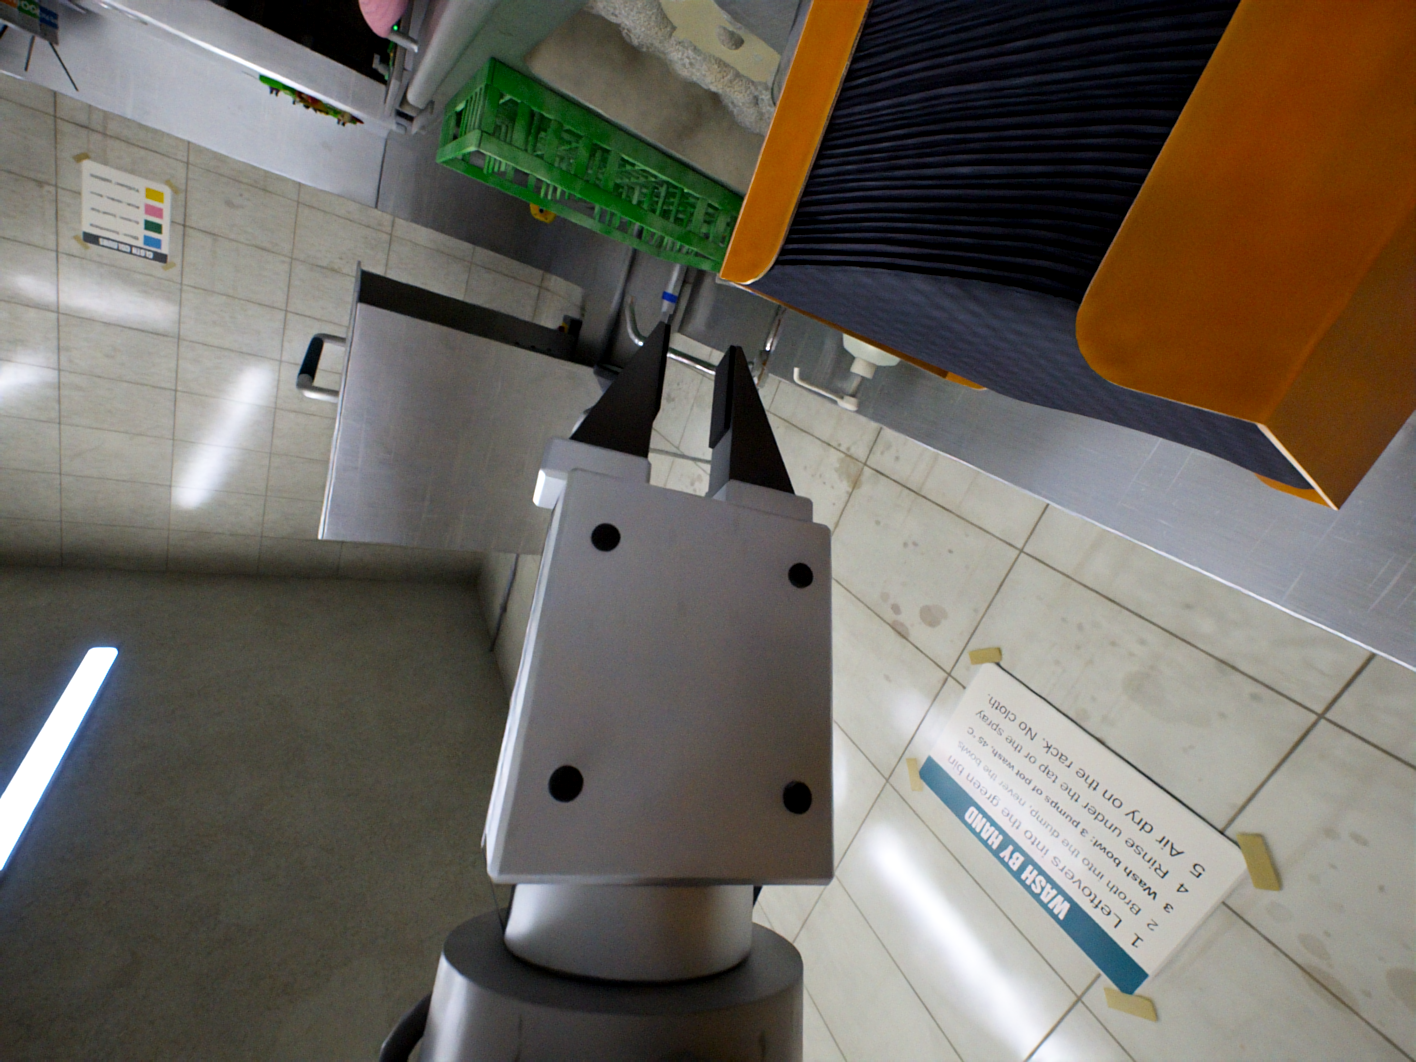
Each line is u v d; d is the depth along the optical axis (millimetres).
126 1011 1192
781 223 234
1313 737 502
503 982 96
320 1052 1237
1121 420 291
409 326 1212
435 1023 99
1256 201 120
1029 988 662
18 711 1662
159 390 2111
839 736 932
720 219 891
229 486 2349
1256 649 538
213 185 1942
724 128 805
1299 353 113
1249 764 533
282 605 2431
